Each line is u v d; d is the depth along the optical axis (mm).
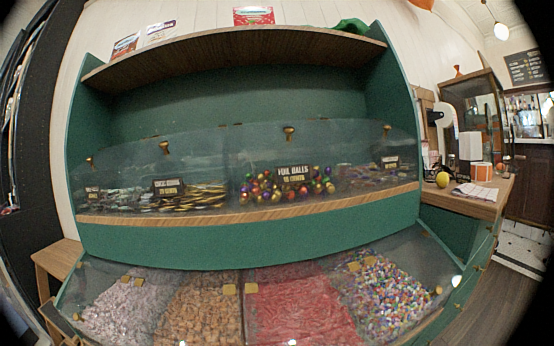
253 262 325
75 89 272
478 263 186
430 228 315
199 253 315
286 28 333
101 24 424
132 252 302
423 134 608
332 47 410
